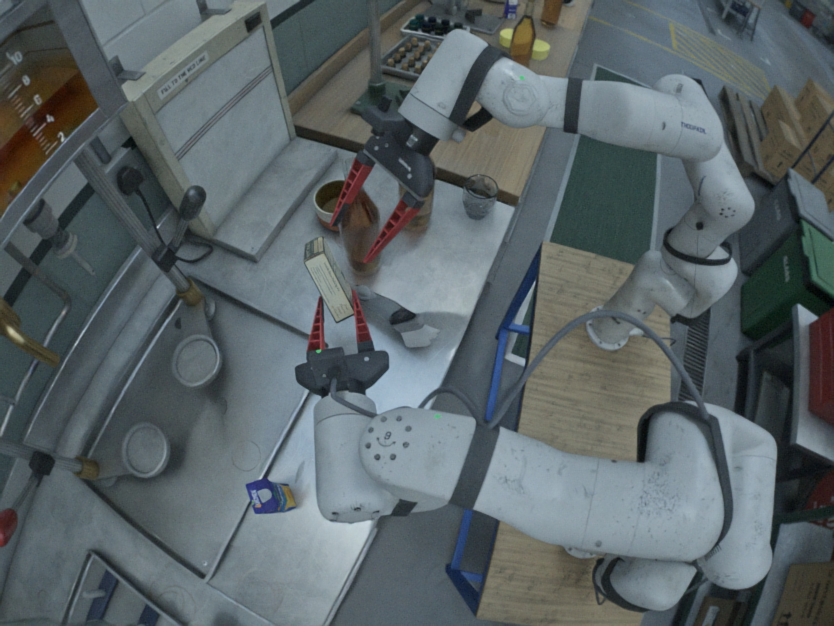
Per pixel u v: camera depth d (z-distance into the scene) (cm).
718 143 41.3
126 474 65.8
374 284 85.3
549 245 112.1
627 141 44.8
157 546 58.2
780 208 157.1
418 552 135.5
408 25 132.4
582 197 208.9
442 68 43.3
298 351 78.1
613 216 203.8
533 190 210.2
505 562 76.8
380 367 51.1
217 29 61.4
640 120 41.9
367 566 132.9
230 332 79.5
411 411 36.0
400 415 35.8
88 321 70.0
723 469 25.7
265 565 61.0
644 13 349.4
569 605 71.6
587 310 103.2
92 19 44.7
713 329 175.0
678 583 38.7
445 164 100.8
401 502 37.2
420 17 129.5
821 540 82.0
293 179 94.5
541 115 43.0
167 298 83.6
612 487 29.0
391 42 129.4
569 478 31.0
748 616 77.6
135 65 58.9
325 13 103.7
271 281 85.5
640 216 204.5
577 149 226.4
